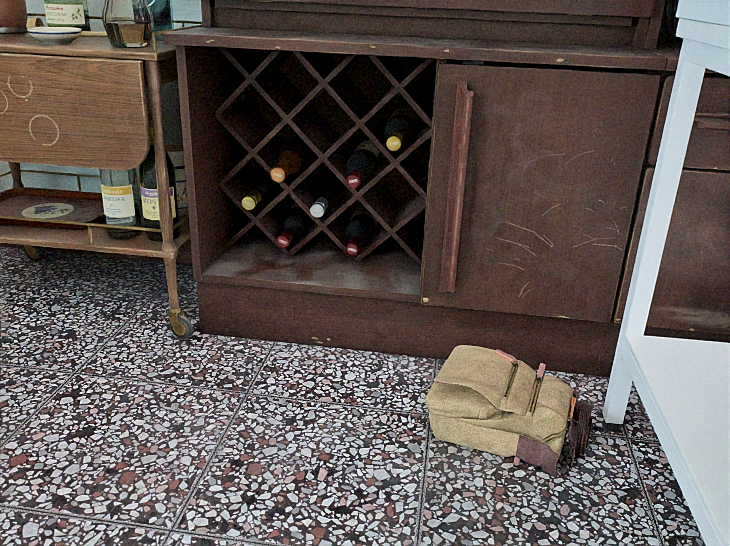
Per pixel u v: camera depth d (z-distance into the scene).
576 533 1.117
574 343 1.543
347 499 1.171
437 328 1.580
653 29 1.385
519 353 1.574
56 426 1.328
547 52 1.260
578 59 1.256
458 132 1.340
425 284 1.501
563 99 1.300
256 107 1.851
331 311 1.604
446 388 1.332
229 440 1.307
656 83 1.264
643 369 1.165
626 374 1.317
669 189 1.163
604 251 1.409
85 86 1.406
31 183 2.062
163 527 1.097
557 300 1.469
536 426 1.249
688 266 1.395
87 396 1.424
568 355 1.557
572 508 1.170
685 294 1.420
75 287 1.903
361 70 1.769
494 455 1.293
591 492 1.208
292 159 1.608
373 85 1.780
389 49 1.300
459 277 1.482
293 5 1.472
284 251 1.720
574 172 1.353
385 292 1.545
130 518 1.113
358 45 1.305
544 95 1.302
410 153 1.742
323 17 1.490
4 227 1.668
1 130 1.475
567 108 1.306
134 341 1.640
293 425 1.357
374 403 1.436
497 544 1.089
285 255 1.722
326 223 1.673
